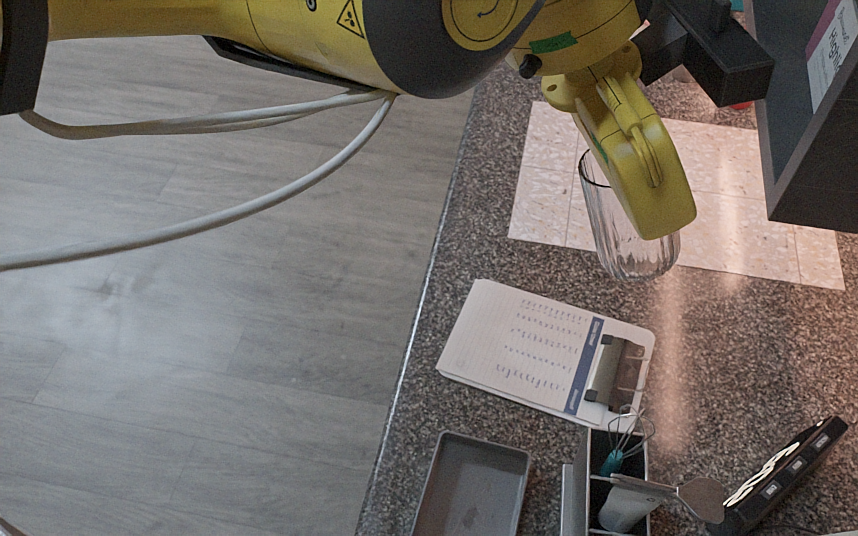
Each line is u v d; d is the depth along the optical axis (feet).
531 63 1.283
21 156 7.760
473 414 2.614
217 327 6.404
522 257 3.071
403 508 2.399
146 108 8.264
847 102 1.650
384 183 7.530
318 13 1.010
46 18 0.766
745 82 1.303
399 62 0.976
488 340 2.793
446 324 2.857
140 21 1.071
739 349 2.790
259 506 5.408
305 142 7.918
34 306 6.536
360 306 6.552
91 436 5.752
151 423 5.824
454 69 1.003
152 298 6.598
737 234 3.151
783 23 2.459
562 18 1.207
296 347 6.278
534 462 2.501
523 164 3.419
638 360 2.741
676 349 2.789
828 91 1.701
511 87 3.788
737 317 2.884
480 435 2.563
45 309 6.516
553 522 2.372
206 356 6.217
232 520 5.342
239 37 1.211
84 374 6.102
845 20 2.030
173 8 1.099
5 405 5.918
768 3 2.535
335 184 7.518
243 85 8.533
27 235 7.063
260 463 5.618
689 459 2.510
